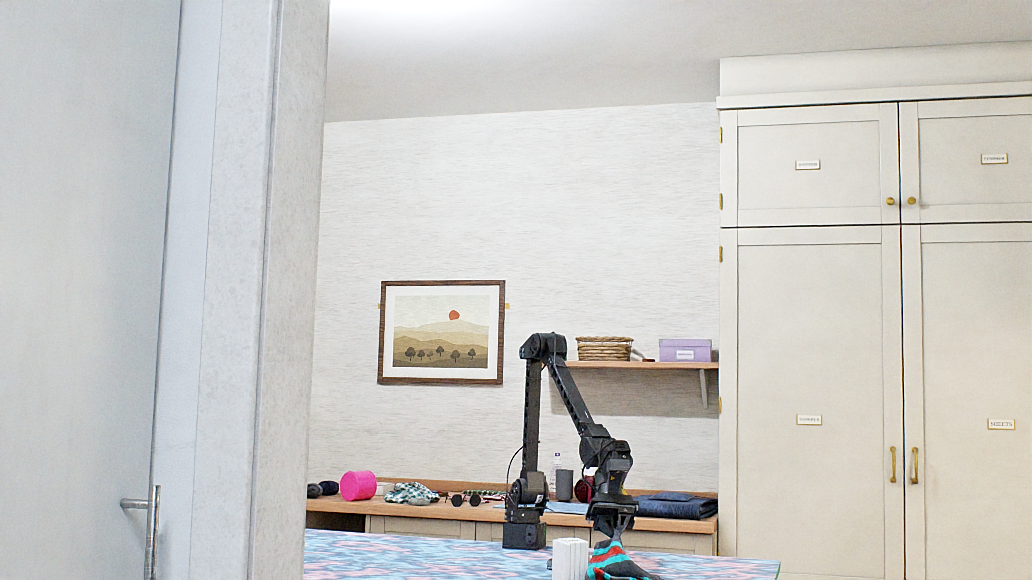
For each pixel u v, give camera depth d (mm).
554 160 4308
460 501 3605
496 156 4380
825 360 3395
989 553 3194
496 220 4347
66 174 966
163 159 1116
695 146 4155
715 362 4036
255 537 1074
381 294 4423
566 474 3891
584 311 4200
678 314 4096
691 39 3462
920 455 3277
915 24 3263
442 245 4399
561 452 4159
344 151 4576
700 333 4064
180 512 1100
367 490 3736
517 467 4201
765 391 3435
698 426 4025
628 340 3973
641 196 4191
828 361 3392
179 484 1104
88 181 996
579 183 4268
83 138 989
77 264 981
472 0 3177
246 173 1107
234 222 1104
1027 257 3263
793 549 3354
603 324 4173
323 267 4538
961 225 3322
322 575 2179
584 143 4282
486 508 3575
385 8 3258
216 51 1154
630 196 4203
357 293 4480
